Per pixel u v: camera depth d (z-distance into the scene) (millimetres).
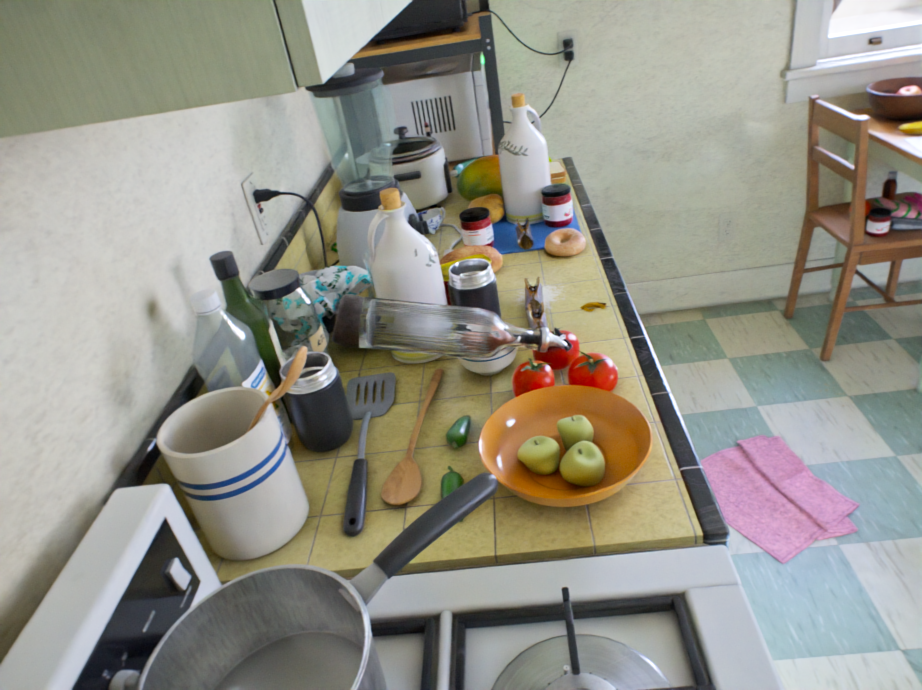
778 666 1494
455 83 1904
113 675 528
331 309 1105
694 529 708
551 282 1247
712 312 2811
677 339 2676
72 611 522
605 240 1370
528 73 2378
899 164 2149
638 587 656
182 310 897
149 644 579
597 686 574
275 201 1302
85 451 671
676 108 2440
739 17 2279
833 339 2363
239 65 456
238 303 886
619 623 641
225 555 762
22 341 604
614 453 810
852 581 1646
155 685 525
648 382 939
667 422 859
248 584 589
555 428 866
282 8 439
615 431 836
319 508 820
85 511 661
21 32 446
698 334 2684
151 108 472
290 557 759
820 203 2629
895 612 1561
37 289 631
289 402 869
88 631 509
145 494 631
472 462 851
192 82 462
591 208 1532
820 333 2565
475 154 2012
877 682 1433
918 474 1903
